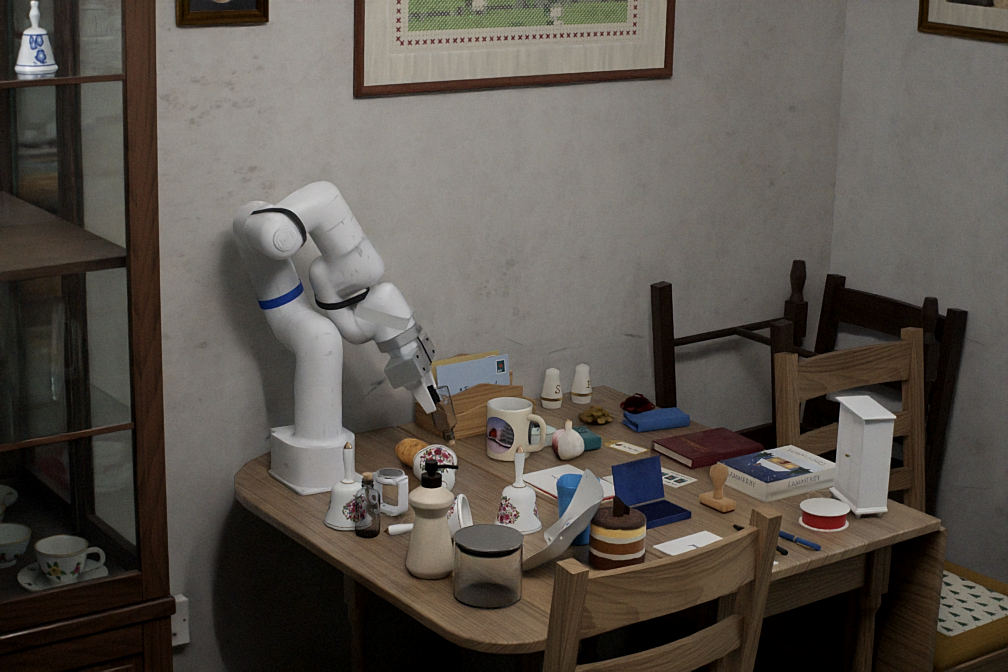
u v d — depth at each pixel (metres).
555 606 2.277
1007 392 3.590
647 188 3.586
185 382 3.053
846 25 3.821
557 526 2.708
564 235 3.484
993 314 3.595
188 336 3.037
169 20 2.883
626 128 3.518
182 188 2.967
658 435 3.286
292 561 3.270
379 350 3.282
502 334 3.447
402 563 2.663
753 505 2.940
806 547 2.758
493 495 2.956
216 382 3.090
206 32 2.928
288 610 3.289
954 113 3.609
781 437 3.276
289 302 3.000
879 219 3.820
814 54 3.786
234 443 3.139
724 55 3.631
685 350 3.750
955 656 3.057
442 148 3.266
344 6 3.074
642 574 2.314
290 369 3.176
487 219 3.363
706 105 3.631
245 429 3.147
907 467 3.492
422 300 3.315
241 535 3.191
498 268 3.405
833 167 3.898
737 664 2.536
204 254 3.020
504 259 3.409
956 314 3.602
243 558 3.204
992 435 3.637
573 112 3.429
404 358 2.955
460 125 3.278
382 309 2.956
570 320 3.542
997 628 3.142
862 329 3.904
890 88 3.742
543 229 3.449
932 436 3.651
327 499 2.916
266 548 3.229
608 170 3.514
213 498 3.138
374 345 3.273
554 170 3.433
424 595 2.550
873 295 3.814
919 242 3.734
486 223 3.364
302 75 3.056
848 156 3.870
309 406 2.936
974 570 3.722
